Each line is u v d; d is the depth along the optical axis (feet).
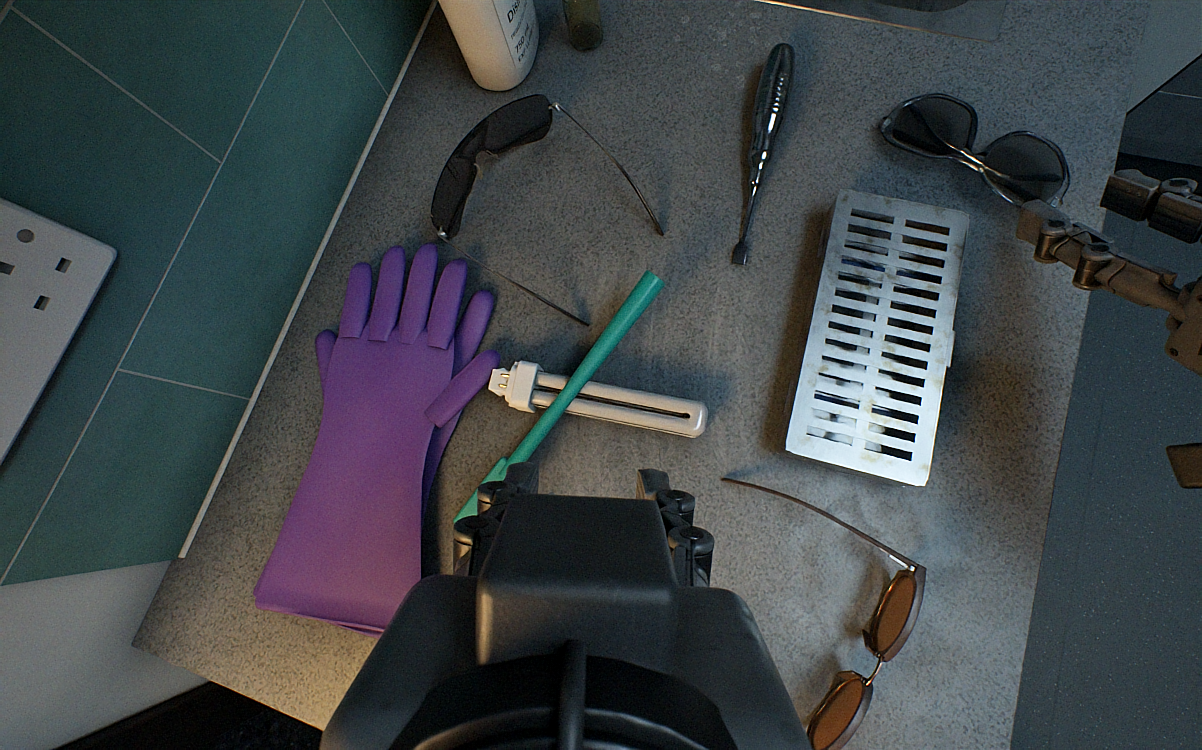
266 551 1.431
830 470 1.340
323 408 1.441
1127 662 3.768
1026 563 1.256
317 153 1.485
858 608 1.269
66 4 0.907
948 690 1.217
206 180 1.208
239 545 1.442
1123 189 1.143
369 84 1.595
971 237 1.430
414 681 0.295
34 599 1.158
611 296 1.490
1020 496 1.287
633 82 1.627
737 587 1.304
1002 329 1.372
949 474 1.312
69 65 0.931
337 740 0.269
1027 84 1.506
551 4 1.717
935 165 1.482
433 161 1.635
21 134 0.899
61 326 1.001
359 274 1.507
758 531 1.326
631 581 0.280
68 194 0.979
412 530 1.354
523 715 0.246
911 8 2.249
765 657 0.336
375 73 1.605
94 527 1.203
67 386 1.068
